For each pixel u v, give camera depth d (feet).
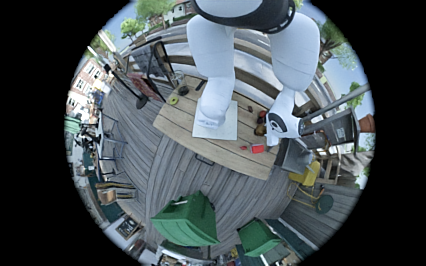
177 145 3.828
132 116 3.865
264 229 1.639
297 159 2.405
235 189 3.563
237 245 1.834
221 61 0.528
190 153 3.806
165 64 2.259
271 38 0.211
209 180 3.594
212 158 1.976
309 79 0.249
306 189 2.607
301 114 1.703
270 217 2.994
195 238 0.715
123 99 4.057
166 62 2.175
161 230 0.631
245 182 3.708
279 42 0.192
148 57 1.337
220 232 2.606
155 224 0.711
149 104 4.153
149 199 2.776
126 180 2.693
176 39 1.034
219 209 3.212
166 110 2.138
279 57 0.291
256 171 1.971
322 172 3.953
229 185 3.600
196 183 3.504
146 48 0.919
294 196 3.273
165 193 3.140
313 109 1.225
